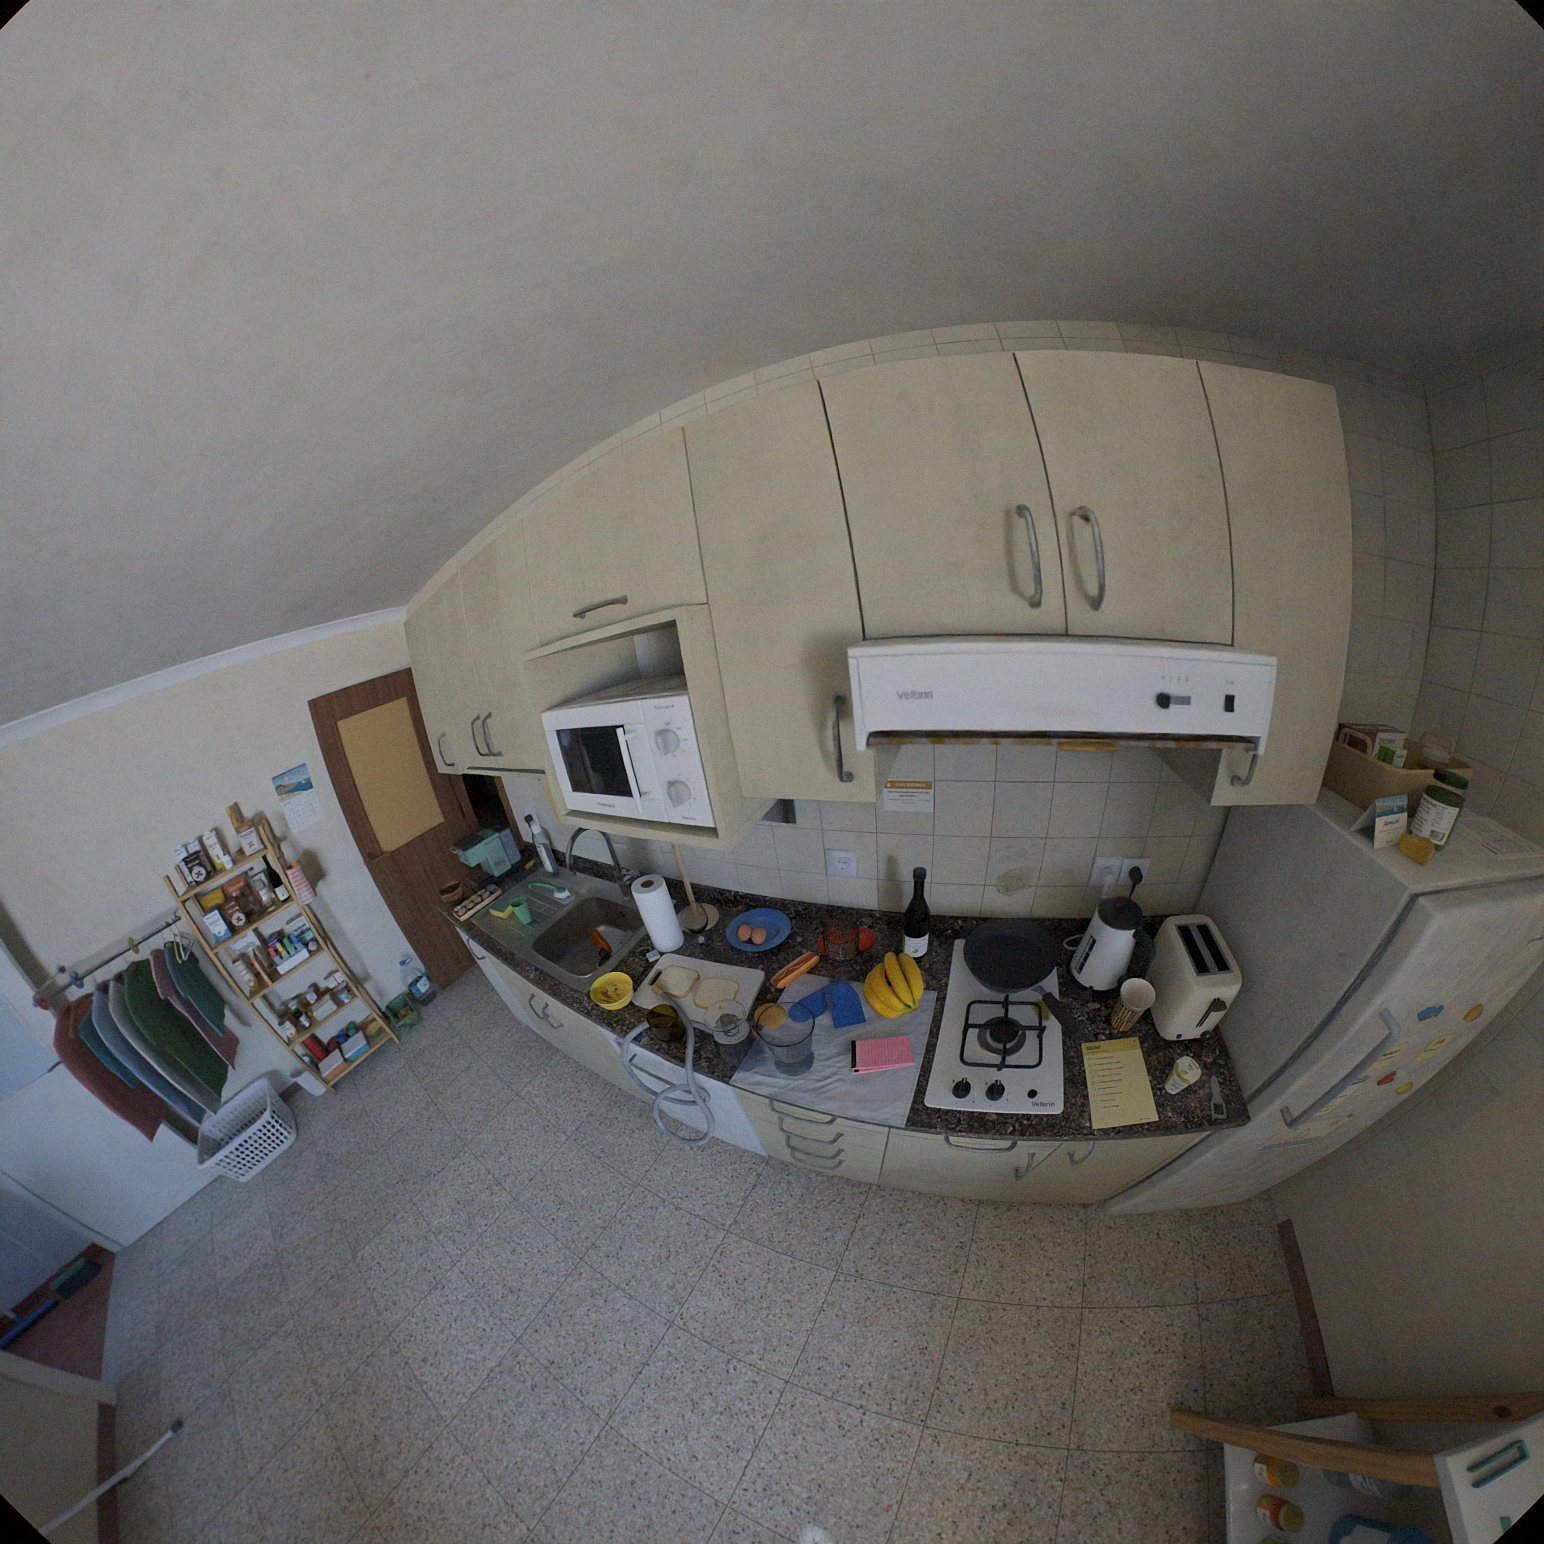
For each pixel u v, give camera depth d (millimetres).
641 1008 929
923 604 530
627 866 1561
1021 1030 653
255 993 743
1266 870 420
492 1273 471
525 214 155
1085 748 392
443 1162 842
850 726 642
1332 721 247
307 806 1321
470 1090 1254
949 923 1046
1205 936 527
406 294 185
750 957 1091
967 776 912
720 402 791
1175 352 304
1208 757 417
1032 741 439
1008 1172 576
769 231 279
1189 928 552
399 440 507
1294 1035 226
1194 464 263
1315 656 244
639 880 1136
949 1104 559
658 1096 804
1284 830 379
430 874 1984
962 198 179
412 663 1289
